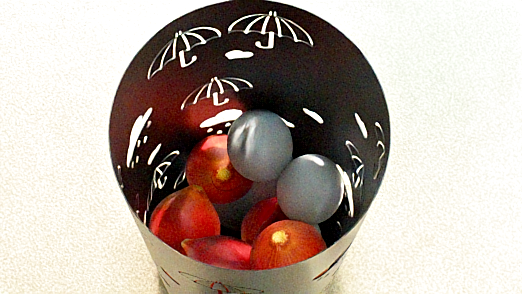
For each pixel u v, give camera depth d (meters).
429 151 1.232
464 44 1.286
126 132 0.834
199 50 0.860
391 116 1.249
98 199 1.208
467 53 1.281
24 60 1.275
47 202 1.205
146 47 0.780
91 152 1.230
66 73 1.269
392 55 1.280
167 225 1.004
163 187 1.099
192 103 0.968
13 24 1.293
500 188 1.214
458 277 1.173
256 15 0.816
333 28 0.783
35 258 1.179
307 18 0.795
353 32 1.291
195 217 1.006
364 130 1.242
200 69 0.900
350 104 0.871
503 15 1.301
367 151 0.870
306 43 0.840
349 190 1.213
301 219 0.978
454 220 1.199
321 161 0.996
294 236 0.915
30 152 1.229
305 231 0.926
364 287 1.169
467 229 1.195
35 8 1.302
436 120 1.247
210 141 1.052
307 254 0.912
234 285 0.769
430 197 1.210
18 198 1.207
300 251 0.910
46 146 1.232
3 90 1.259
